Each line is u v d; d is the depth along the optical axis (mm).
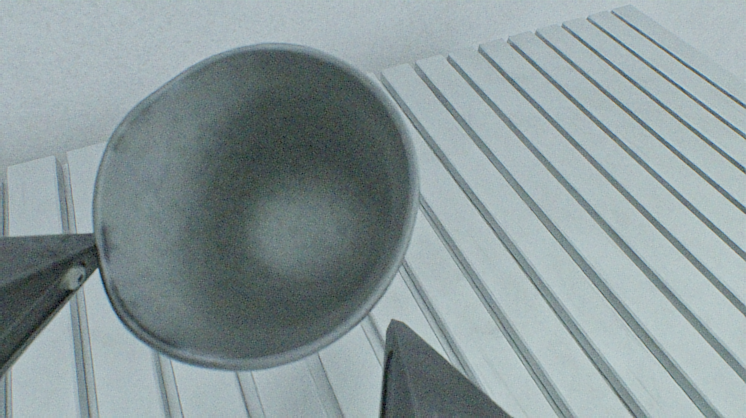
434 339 268
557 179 365
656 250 318
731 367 280
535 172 356
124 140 116
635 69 452
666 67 458
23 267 87
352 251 161
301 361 255
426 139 385
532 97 416
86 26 399
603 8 752
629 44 479
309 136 153
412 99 400
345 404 242
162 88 118
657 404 254
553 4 682
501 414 94
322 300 150
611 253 314
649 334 281
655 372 265
